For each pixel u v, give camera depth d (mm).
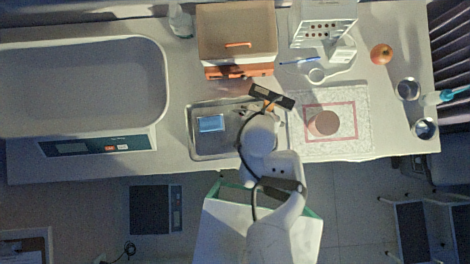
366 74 956
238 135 582
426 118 915
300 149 941
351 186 1819
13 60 848
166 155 942
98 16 943
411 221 1616
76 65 869
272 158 589
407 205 1620
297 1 791
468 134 1473
